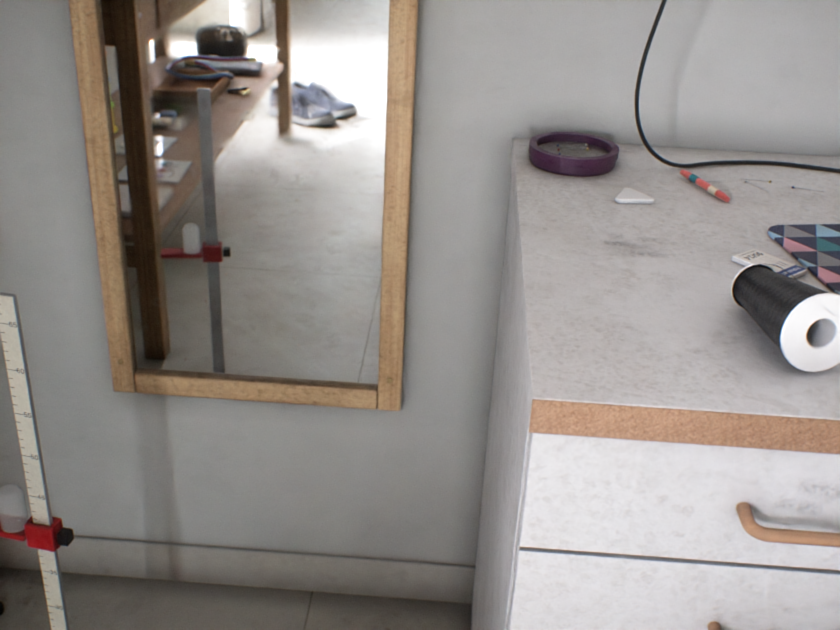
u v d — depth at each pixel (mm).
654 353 755
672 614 789
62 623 1116
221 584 1577
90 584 1566
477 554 1468
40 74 1222
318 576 1558
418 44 1176
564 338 770
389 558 1541
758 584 770
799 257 919
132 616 1509
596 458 726
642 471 728
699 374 730
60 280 1352
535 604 794
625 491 737
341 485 1482
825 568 759
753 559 759
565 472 733
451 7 1154
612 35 1157
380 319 1325
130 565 1572
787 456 714
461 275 1310
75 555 1570
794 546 751
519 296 926
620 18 1147
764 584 770
